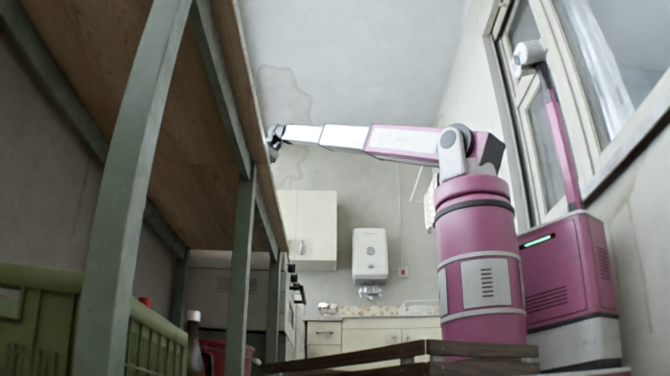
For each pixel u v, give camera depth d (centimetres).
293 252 371.0
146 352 62.9
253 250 195.1
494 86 257.7
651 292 110.5
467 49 307.5
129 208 47.1
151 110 52.7
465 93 316.8
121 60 91.9
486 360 96.1
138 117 51.8
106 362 40.0
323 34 325.0
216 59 86.6
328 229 379.3
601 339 108.2
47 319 46.2
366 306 379.6
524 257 135.2
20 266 48.0
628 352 118.2
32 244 90.2
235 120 106.3
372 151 165.5
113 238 45.5
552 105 147.6
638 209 120.0
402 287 386.2
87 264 44.2
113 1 77.2
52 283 47.4
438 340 72.1
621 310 125.4
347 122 422.0
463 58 318.7
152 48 56.4
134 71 54.8
